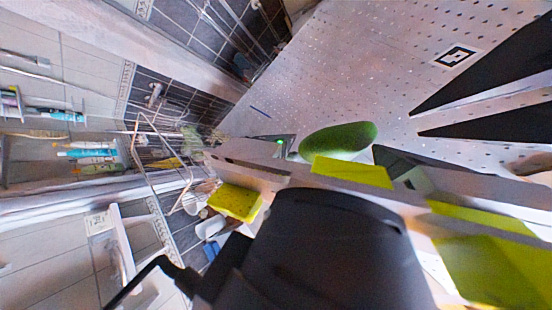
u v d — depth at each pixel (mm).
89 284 478
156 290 557
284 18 980
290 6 780
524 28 57
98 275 503
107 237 545
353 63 346
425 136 86
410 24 287
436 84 274
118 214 507
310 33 397
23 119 704
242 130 572
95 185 596
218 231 890
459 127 73
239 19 859
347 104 360
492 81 64
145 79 913
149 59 648
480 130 67
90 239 545
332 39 367
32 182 571
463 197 51
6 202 417
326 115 389
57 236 511
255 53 1120
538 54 54
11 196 446
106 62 749
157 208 777
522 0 218
